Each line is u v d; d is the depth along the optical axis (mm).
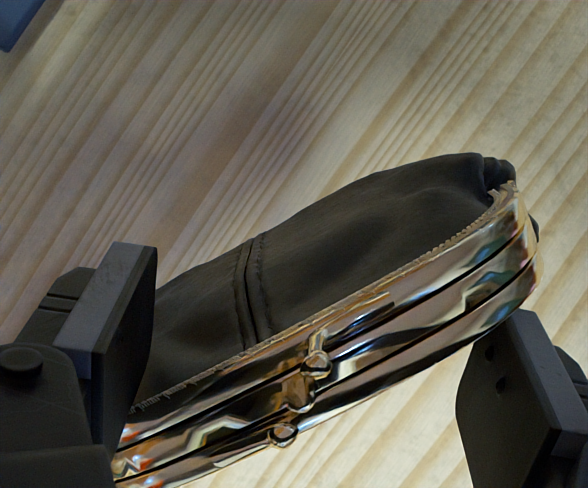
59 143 331
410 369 103
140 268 105
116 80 325
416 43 309
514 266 104
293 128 319
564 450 86
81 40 325
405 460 328
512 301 104
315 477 333
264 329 115
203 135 324
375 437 328
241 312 123
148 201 329
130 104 326
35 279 338
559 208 309
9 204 336
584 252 310
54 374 79
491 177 130
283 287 121
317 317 102
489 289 102
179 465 113
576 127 305
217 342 123
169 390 111
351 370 103
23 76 330
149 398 113
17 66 329
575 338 314
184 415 109
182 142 325
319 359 94
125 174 329
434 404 324
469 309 103
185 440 110
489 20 304
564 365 106
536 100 306
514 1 302
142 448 113
